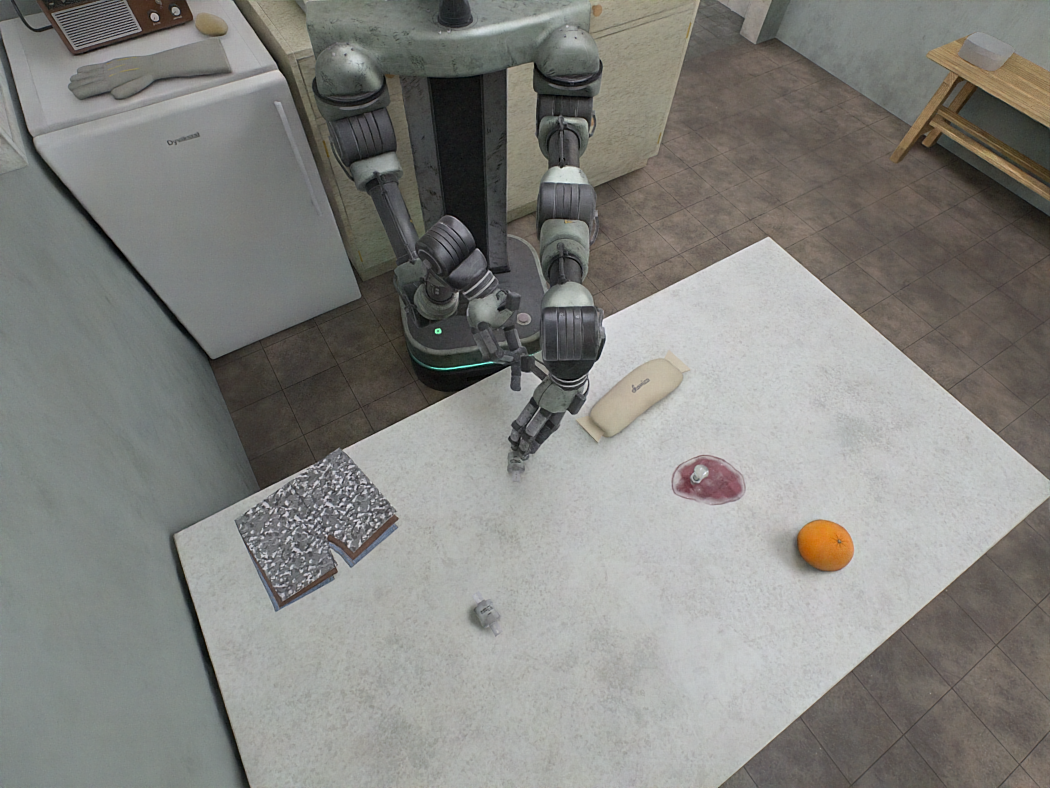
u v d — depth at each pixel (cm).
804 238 228.0
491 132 135.6
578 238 88.8
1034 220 238.3
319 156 158.4
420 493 88.5
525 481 90.1
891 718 140.1
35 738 44.4
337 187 168.4
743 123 267.4
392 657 76.3
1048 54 217.4
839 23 277.8
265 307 178.4
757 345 105.8
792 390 100.8
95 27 128.2
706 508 88.8
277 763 69.7
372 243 191.3
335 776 69.2
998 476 93.3
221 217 147.1
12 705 43.9
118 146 121.7
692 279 114.0
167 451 106.2
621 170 241.6
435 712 73.1
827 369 103.5
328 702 73.3
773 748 135.9
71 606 56.7
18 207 96.2
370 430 176.7
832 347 106.1
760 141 260.5
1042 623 153.1
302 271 175.4
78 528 64.9
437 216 154.6
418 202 188.5
